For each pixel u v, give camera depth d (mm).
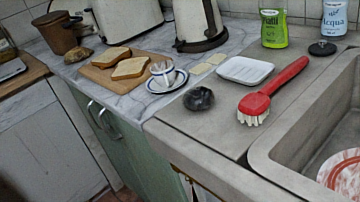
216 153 490
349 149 580
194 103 581
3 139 1105
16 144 1146
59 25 1077
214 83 681
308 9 805
